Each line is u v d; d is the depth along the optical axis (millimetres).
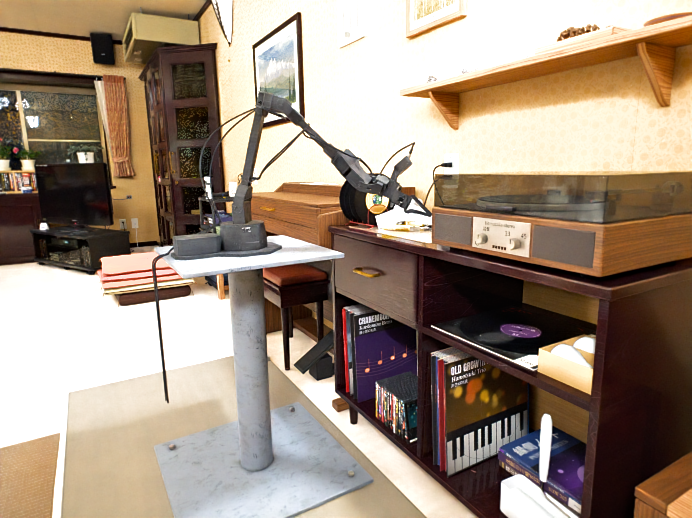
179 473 1407
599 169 1163
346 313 1597
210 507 1264
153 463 1477
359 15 2004
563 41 1060
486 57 1436
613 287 745
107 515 1260
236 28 3479
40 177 4532
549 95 1261
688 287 882
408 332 1672
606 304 756
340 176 2331
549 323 1189
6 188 4772
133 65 5331
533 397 1398
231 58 3666
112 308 3159
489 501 1117
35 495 1347
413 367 1699
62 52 4978
